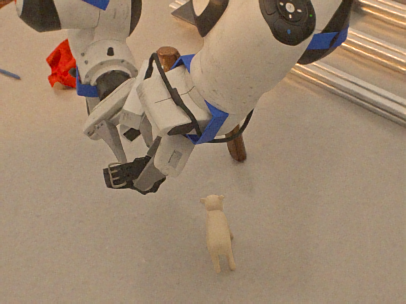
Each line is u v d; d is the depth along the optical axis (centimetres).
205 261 113.4
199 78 80.7
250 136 131.4
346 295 103.6
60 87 155.2
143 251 117.6
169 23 163.7
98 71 111.6
